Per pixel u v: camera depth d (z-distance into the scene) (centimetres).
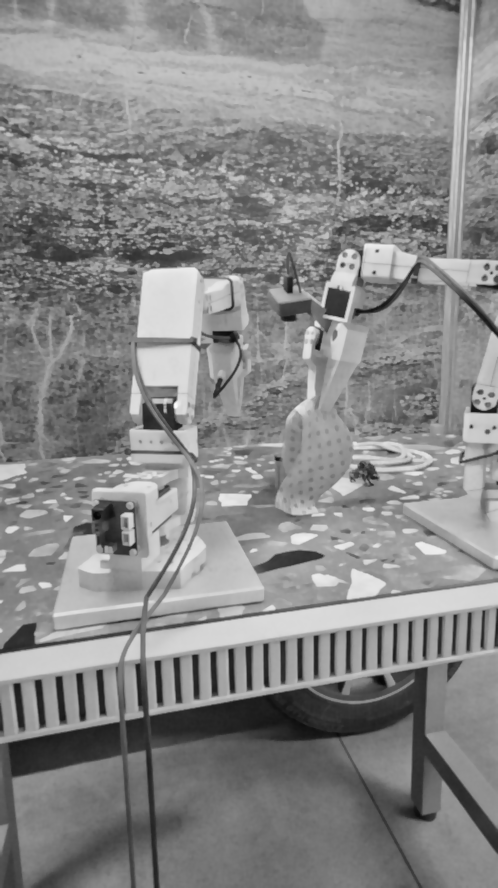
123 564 41.0
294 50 89.7
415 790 120.9
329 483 62.5
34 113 82.7
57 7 81.0
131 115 85.8
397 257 52.5
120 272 89.6
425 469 80.1
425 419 108.0
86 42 82.6
